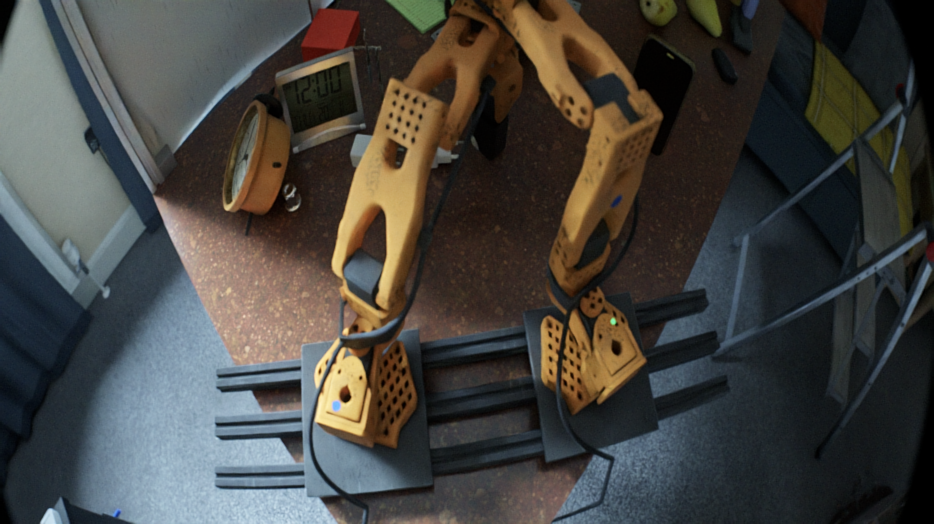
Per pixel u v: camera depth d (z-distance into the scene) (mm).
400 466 438
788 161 1337
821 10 1194
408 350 485
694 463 1117
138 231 1389
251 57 682
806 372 1201
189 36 558
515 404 482
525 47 340
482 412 483
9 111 702
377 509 445
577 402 445
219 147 632
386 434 450
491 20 384
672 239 571
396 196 354
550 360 470
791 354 1230
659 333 520
